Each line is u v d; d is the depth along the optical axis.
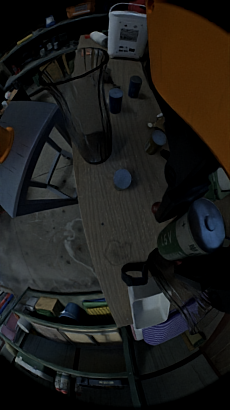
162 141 0.201
